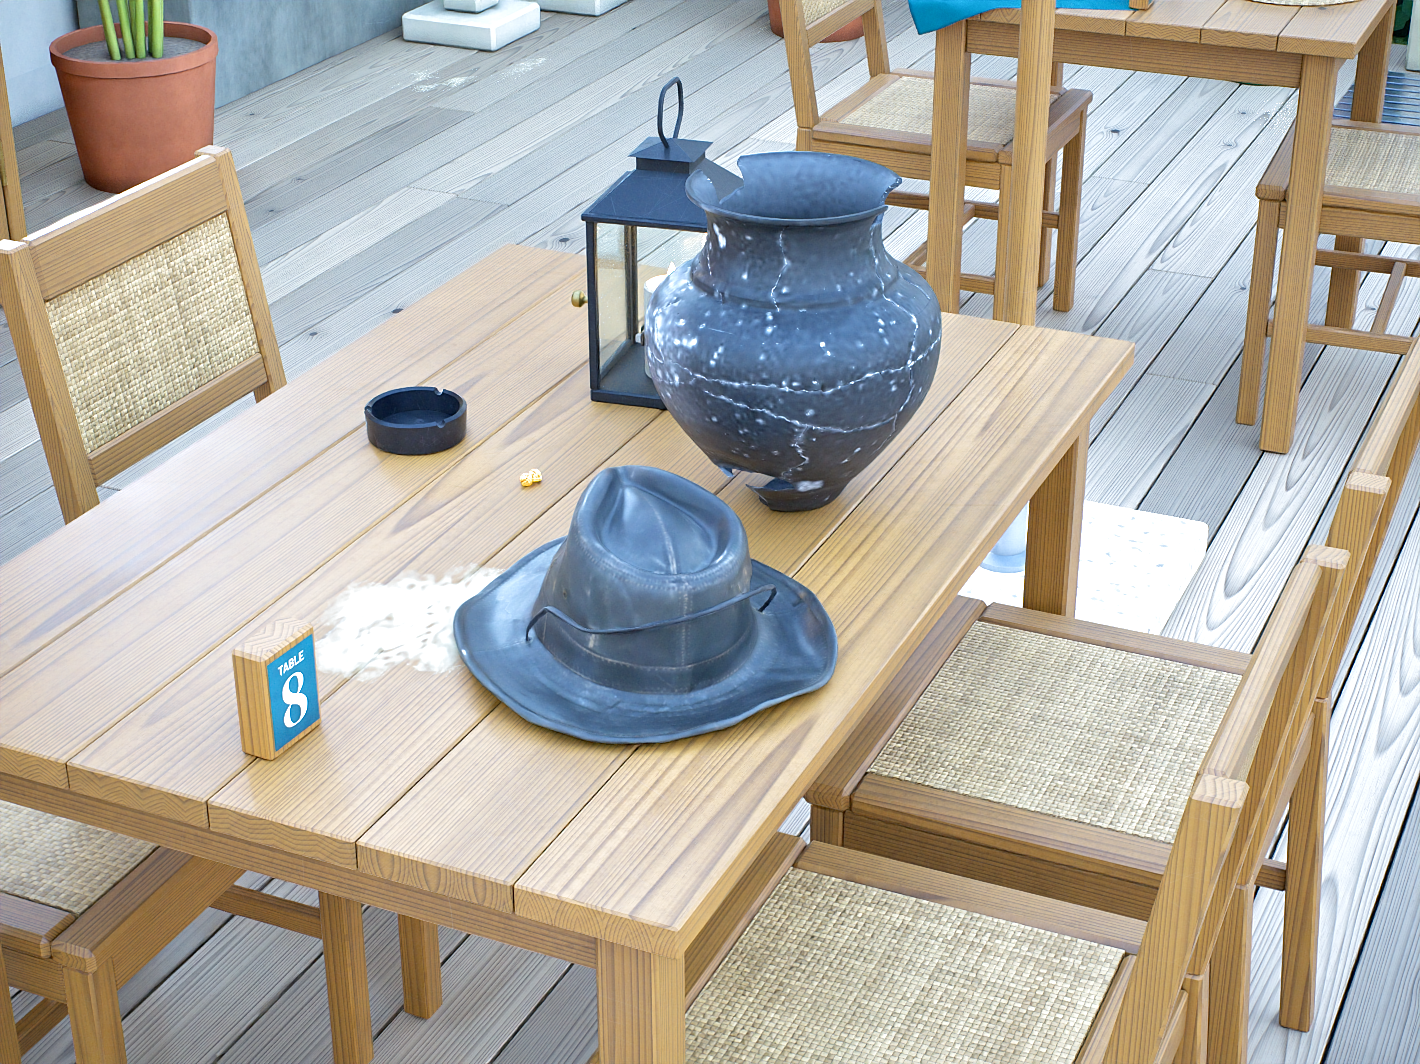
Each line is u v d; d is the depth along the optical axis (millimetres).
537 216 5286
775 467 2147
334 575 2122
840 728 1898
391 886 1814
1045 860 2280
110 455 2696
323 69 6377
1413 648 3515
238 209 2886
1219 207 5328
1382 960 2835
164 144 5379
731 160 5648
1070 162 4612
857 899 2187
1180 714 2482
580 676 1921
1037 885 2301
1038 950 2116
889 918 2160
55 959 2133
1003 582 3569
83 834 2287
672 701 1909
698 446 2212
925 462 2335
